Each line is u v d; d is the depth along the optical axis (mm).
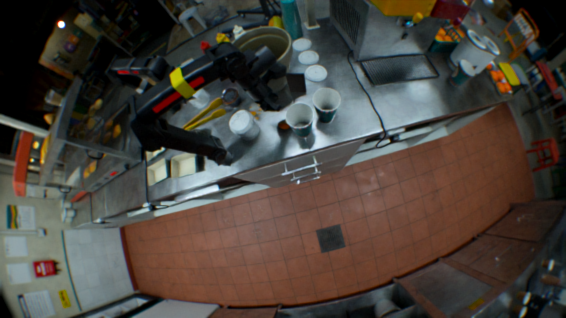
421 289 859
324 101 596
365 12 403
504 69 759
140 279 1714
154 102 261
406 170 1381
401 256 1265
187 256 1626
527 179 948
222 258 1554
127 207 772
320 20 733
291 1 522
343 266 1353
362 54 595
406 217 1317
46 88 1531
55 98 290
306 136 632
